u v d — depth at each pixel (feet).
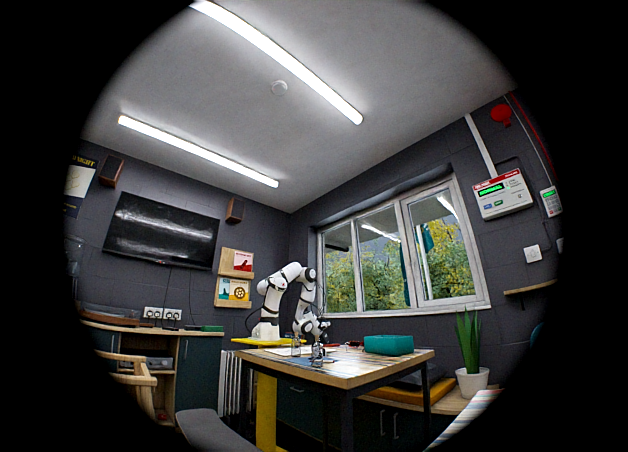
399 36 3.623
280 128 5.770
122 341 4.873
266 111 5.261
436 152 5.618
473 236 4.909
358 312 6.802
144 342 5.230
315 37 3.709
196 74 4.261
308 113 5.340
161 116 5.184
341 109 4.964
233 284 7.499
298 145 6.359
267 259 8.831
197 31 3.442
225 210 8.240
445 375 4.114
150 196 6.568
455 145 5.249
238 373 5.983
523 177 3.927
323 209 8.618
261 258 8.662
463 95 4.677
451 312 4.416
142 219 6.031
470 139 4.977
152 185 6.697
